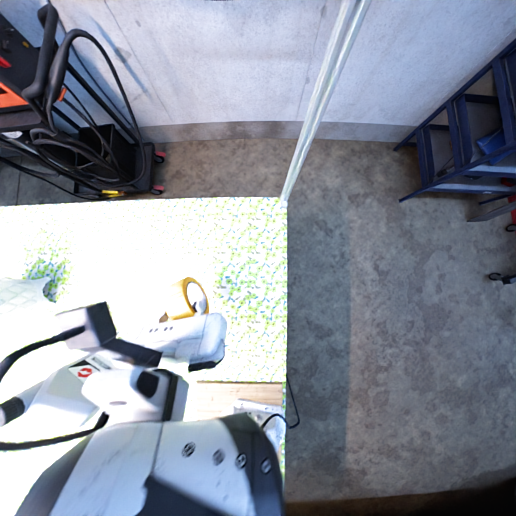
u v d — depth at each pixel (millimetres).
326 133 1173
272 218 490
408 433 1134
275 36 640
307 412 1147
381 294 1179
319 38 644
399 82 801
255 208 491
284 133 1182
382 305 1175
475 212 1199
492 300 1170
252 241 487
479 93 820
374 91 855
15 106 525
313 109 194
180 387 193
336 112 996
